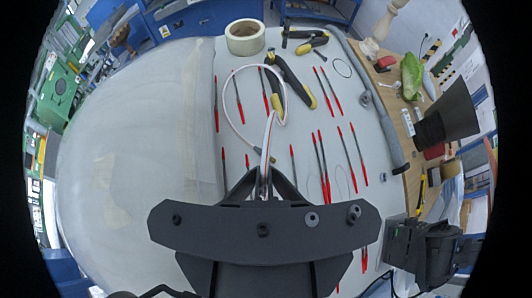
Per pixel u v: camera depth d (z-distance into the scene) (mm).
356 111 277
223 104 268
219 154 249
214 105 267
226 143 255
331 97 284
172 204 53
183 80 153
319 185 236
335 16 1424
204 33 1191
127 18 629
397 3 138
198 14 963
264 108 273
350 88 294
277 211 52
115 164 88
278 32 342
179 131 135
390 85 337
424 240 80
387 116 239
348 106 279
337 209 50
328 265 57
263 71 298
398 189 227
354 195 229
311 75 298
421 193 226
